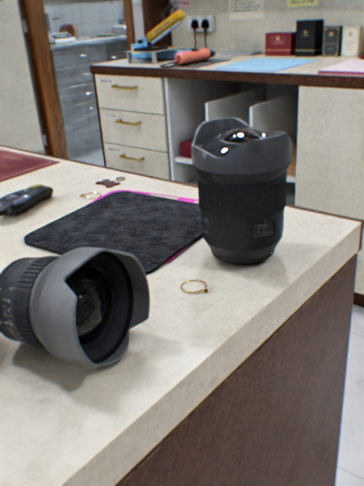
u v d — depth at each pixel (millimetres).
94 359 380
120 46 4378
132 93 2365
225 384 425
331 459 731
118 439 327
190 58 2206
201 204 501
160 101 2278
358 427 1518
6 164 898
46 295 348
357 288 2001
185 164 2471
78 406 351
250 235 485
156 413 355
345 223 599
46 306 347
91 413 345
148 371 380
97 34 4835
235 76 1995
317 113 1841
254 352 457
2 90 3518
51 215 674
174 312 450
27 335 377
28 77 3634
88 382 373
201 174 482
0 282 390
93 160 4253
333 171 1884
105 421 337
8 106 3579
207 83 2463
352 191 1866
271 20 2452
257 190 466
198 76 2102
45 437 328
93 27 4827
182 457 397
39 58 3666
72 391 365
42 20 3616
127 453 339
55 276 352
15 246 593
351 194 1873
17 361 400
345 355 670
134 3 2947
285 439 566
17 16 3466
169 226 608
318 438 660
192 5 2691
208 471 437
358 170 1823
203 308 453
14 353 409
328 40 2215
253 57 2379
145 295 407
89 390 365
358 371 1739
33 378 381
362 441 1471
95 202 695
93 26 4824
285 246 554
